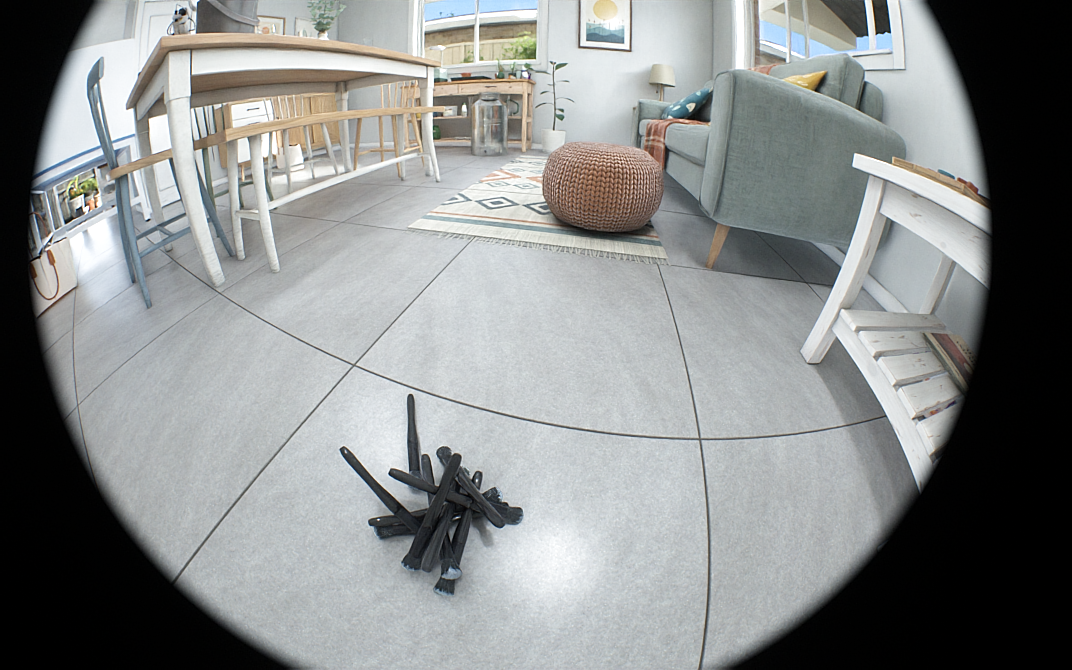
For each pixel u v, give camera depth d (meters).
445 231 1.062
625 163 0.917
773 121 0.567
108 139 0.308
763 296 0.679
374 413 0.399
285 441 0.316
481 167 2.206
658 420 0.390
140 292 0.541
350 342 0.541
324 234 1.037
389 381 0.463
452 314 0.647
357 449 0.336
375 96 3.538
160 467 0.166
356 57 1.073
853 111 0.462
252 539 0.159
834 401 0.318
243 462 0.257
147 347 0.367
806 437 0.281
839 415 0.286
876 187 0.274
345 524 0.229
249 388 0.384
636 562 0.197
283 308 0.613
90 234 1.015
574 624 0.135
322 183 1.052
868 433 0.217
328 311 0.624
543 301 0.698
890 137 0.408
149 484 0.127
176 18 0.414
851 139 0.481
